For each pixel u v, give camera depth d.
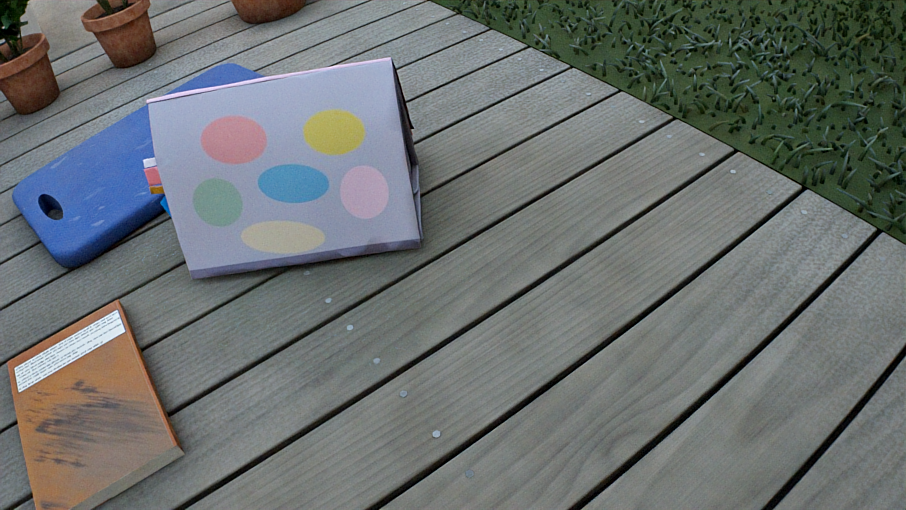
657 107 0.809
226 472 0.498
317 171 0.616
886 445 0.446
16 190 0.802
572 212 0.680
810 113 0.769
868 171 0.677
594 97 0.842
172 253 0.706
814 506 0.423
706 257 0.612
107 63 1.144
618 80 0.867
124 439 0.512
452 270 0.638
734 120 0.772
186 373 0.577
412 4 1.140
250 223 0.637
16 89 0.993
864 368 0.498
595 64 0.880
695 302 0.574
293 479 0.489
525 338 0.567
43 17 1.449
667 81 0.837
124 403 0.540
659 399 0.506
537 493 0.461
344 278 0.646
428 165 0.770
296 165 0.613
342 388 0.549
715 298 0.574
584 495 0.456
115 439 0.512
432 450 0.497
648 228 0.651
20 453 0.525
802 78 0.831
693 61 0.887
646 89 0.843
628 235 0.646
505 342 0.567
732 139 0.744
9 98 1.009
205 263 0.650
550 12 1.050
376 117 0.601
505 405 0.520
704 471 0.456
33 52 0.976
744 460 0.457
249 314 0.624
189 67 1.067
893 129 0.730
